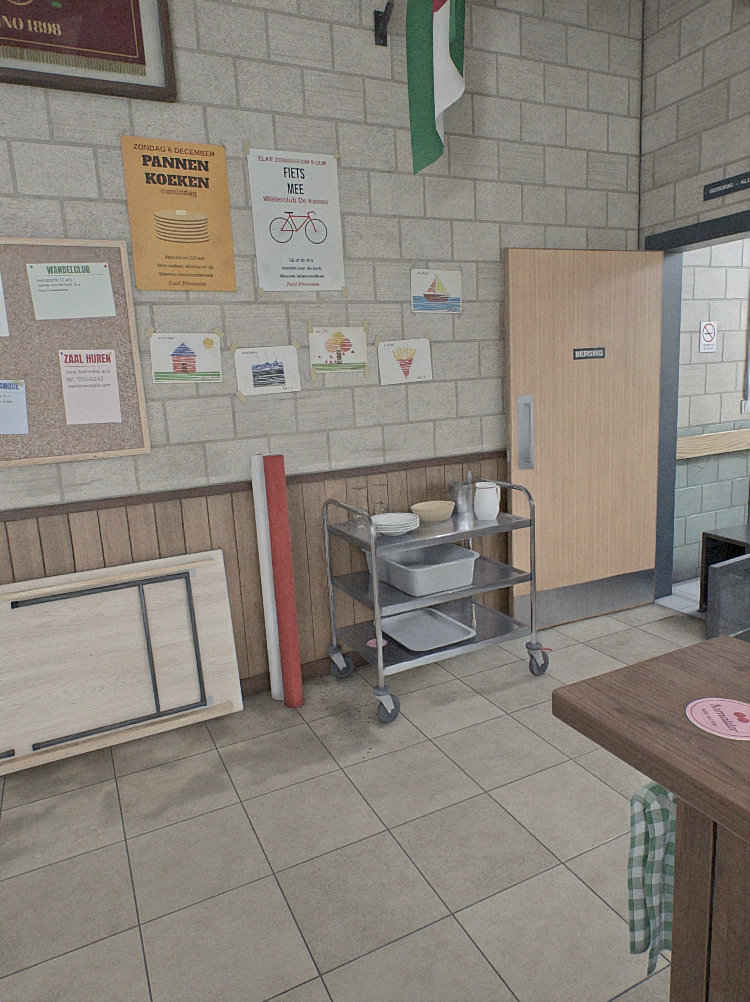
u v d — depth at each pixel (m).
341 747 2.708
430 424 3.432
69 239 2.576
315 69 2.912
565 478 3.674
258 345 2.981
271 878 2.020
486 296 3.466
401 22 3.049
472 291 3.425
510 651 3.526
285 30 2.832
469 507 3.305
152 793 2.474
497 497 3.100
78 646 2.760
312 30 2.880
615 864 1.999
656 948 1.138
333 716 2.958
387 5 2.901
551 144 3.504
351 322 3.159
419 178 3.201
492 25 3.251
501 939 1.760
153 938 1.826
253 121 2.829
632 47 3.638
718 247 4.155
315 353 3.100
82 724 2.767
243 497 3.046
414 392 3.364
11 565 2.669
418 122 2.768
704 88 3.375
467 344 3.459
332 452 3.216
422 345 3.340
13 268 2.516
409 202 3.198
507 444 3.526
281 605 2.959
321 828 2.231
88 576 2.775
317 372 3.118
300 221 2.977
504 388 3.603
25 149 2.488
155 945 1.802
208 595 2.987
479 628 3.195
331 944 1.774
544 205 3.541
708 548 3.844
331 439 3.203
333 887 1.971
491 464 3.629
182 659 2.939
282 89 2.862
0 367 2.546
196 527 2.972
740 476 4.575
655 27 3.578
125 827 2.292
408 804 2.329
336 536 3.283
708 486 4.447
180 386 2.859
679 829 1.013
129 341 2.732
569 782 2.400
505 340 3.426
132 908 1.935
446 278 3.343
